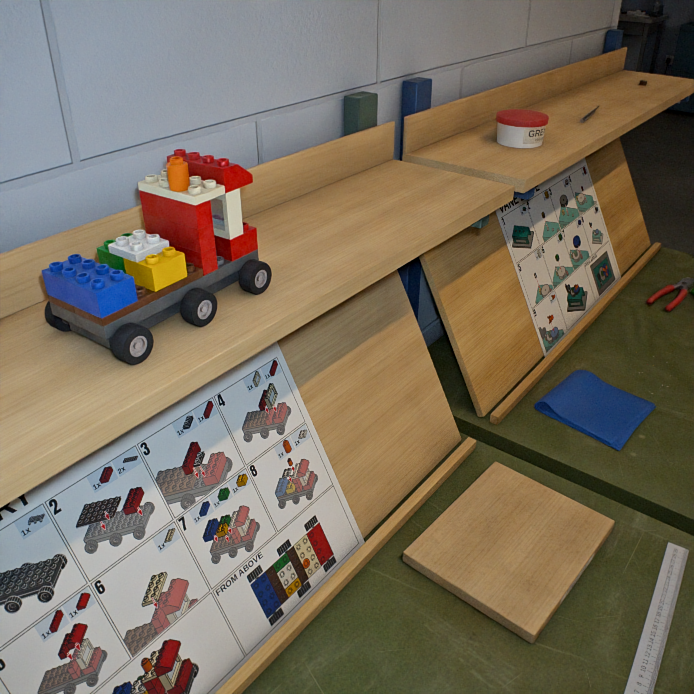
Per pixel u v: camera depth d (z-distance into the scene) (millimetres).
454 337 1028
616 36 1446
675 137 5897
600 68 1408
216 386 718
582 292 1346
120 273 456
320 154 775
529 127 927
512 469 962
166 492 663
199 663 666
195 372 470
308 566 778
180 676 650
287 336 795
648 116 1177
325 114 811
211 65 652
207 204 499
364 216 716
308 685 683
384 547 841
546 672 693
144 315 481
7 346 493
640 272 1521
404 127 901
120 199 621
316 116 799
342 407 845
